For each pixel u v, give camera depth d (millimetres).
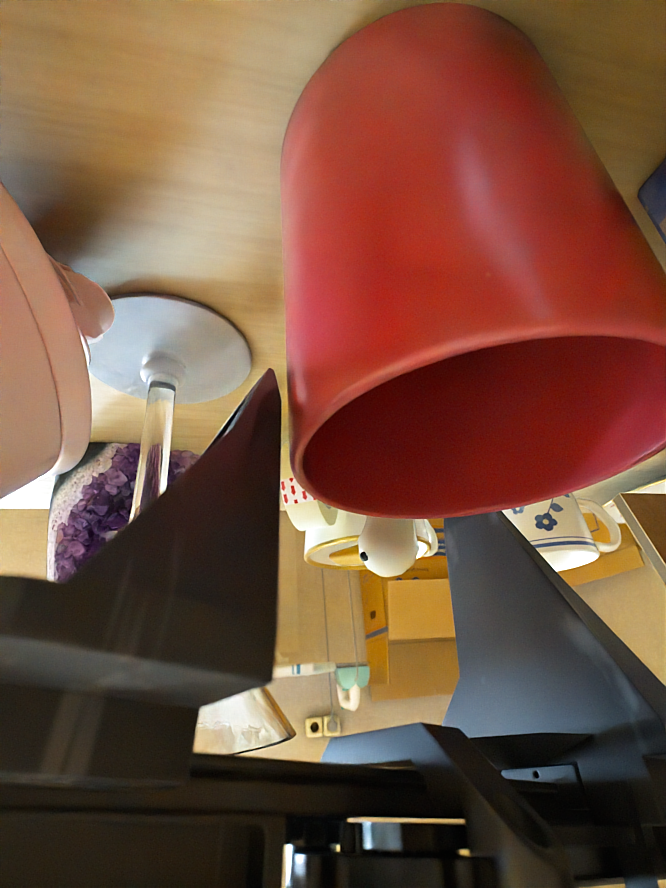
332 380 75
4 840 51
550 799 98
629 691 96
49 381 122
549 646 112
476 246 69
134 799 56
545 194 73
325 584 2167
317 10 106
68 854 53
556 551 312
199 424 265
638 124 133
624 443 106
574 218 71
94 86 116
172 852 59
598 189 78
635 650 1948
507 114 83
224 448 72
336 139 97
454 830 66
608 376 112
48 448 131
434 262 70
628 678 97
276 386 107
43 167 132
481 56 93
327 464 117
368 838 65
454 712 127
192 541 52
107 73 114
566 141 84
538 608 116
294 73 116
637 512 153
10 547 1957
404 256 73
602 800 94
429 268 70
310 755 1837
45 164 132
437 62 93
